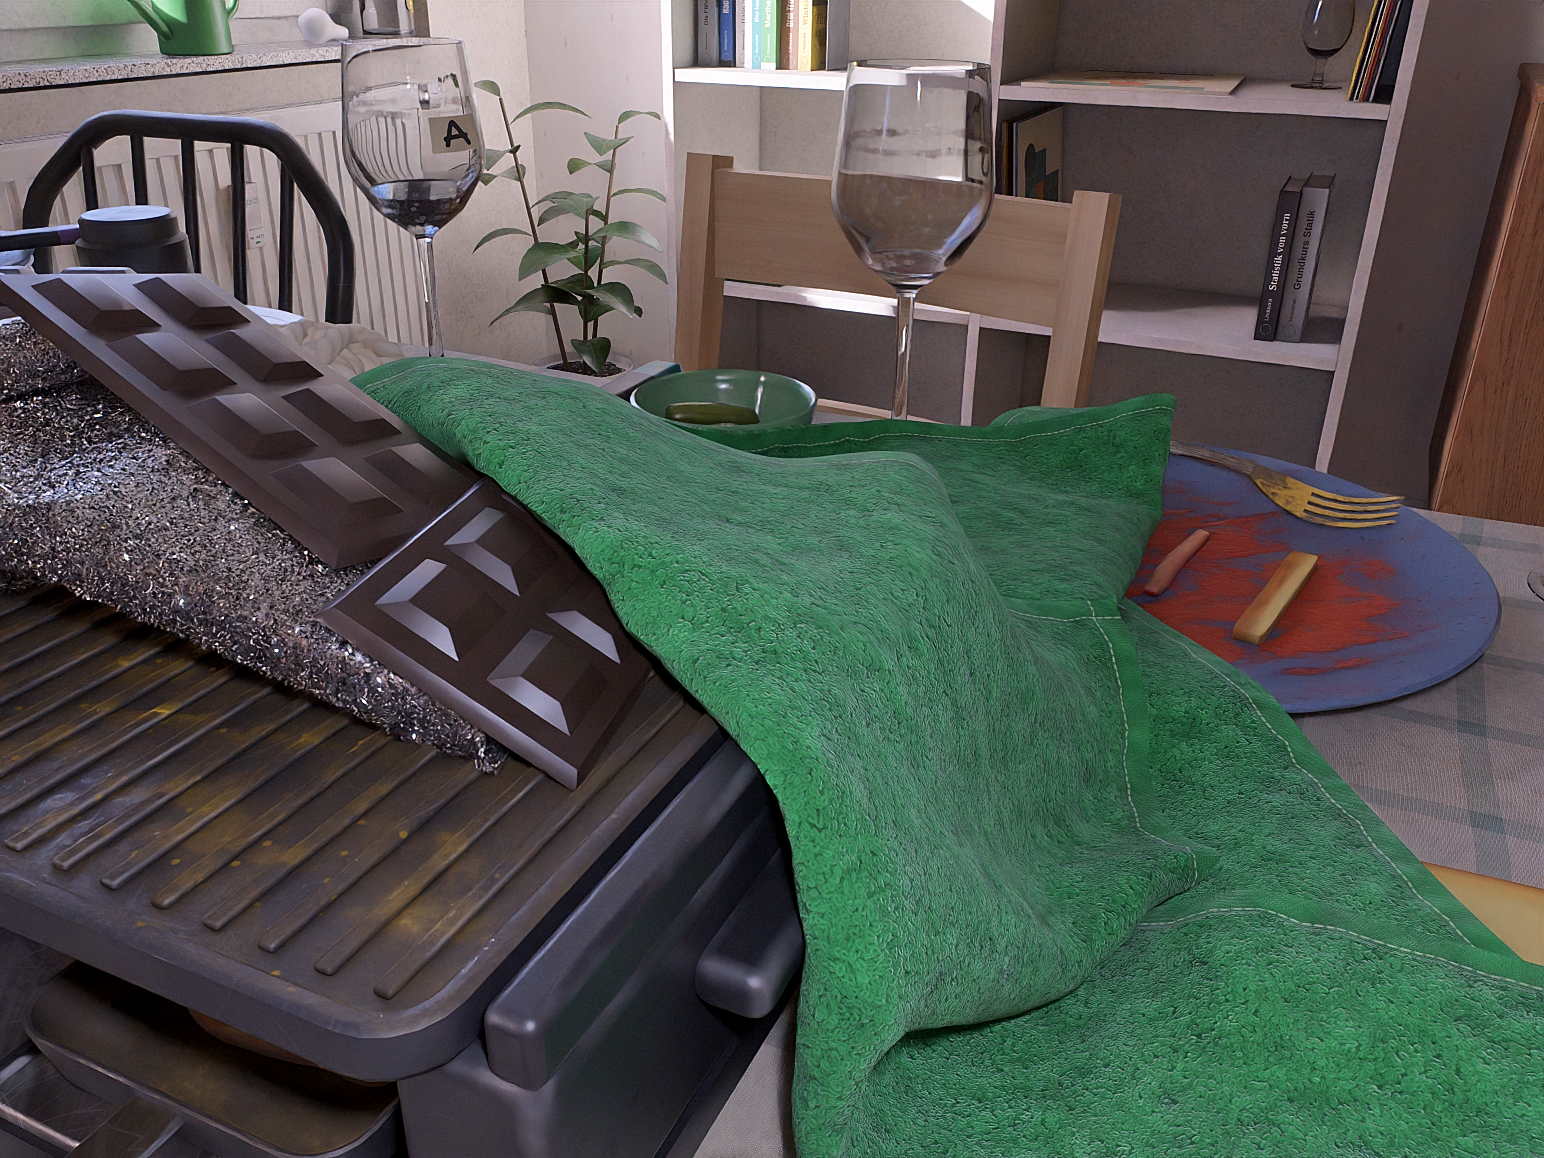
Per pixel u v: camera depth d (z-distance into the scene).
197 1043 0.273
